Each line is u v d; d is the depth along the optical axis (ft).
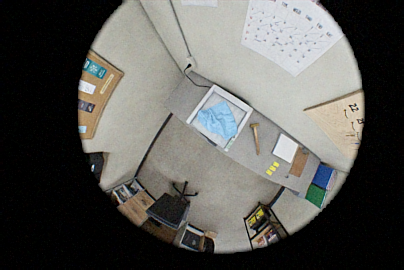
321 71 0.558
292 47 0.623
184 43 1.604
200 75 2.886
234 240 2.486
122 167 2.480
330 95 0.627
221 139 1.831
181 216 1.708
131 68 1.674
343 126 0.612
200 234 2.521
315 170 1.903
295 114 1.453
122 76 1.527
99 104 1.111
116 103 1.656
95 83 0.858
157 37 1.813
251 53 1.052
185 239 1.849
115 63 1.174
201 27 1.055
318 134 1.291
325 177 1.423
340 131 0.699
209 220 3.217
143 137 3.496
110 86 1.282
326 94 0.669
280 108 1.671
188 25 1.112
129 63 1.540
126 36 1.055
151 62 2.186
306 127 1.471
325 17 0.202
